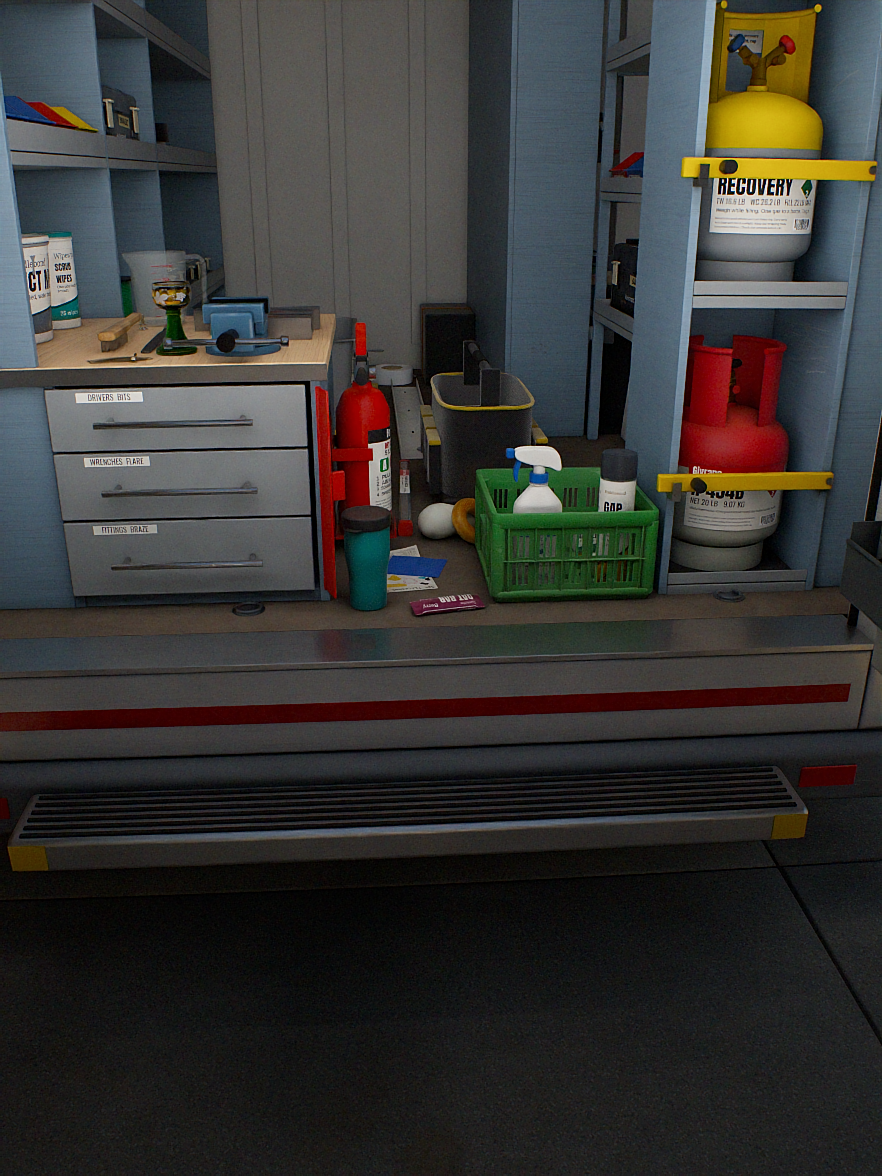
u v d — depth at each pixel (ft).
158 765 5.305
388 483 6.577
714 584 6.029
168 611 5.802
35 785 5.194
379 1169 4.361
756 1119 4.584
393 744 5.423
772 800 5.124
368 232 12.410
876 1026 5.098
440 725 5.397
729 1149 4.438
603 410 10.001
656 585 6.052
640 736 5.514
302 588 5.851
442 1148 4.462
